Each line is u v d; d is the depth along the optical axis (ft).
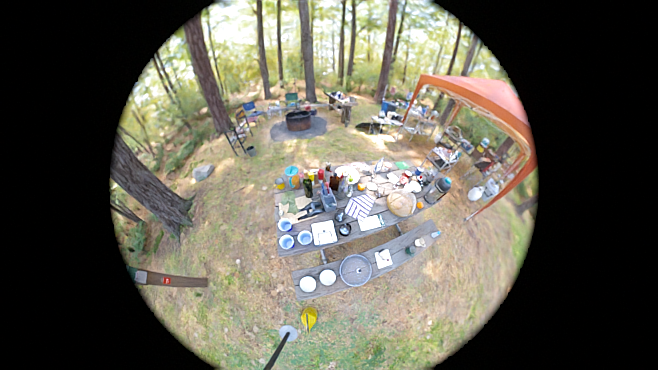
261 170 7.620
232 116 17.194
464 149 11.278
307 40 10.070
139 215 3.827
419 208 3.124
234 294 3.063
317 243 2.560
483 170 5.043
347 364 1.498
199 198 5.952
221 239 4.521
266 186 6.745
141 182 2.070
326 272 2.962
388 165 4.088
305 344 2.120
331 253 4.549
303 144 9.561
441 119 17.320
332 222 2.895
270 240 4.796
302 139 10.099
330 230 2.763
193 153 9.865
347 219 3.031
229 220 5.228
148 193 2.469
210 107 9.563
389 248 3.354
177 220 4.256
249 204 5.932
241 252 4.292
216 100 9.475
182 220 4.450
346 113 11.490
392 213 3.110
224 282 3.286
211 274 3.358
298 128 10.918
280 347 1.521
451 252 3.922
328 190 3.224
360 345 2.038
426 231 3.597
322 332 2.482
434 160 6.193
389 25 8.375
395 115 8.836
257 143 9.934
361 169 4.036
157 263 2.555
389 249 3.333
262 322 2.532
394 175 4.017
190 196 5.910
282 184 3.496
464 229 4.584
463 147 11.438
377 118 9.040
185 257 3.472
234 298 2.949
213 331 1.677
